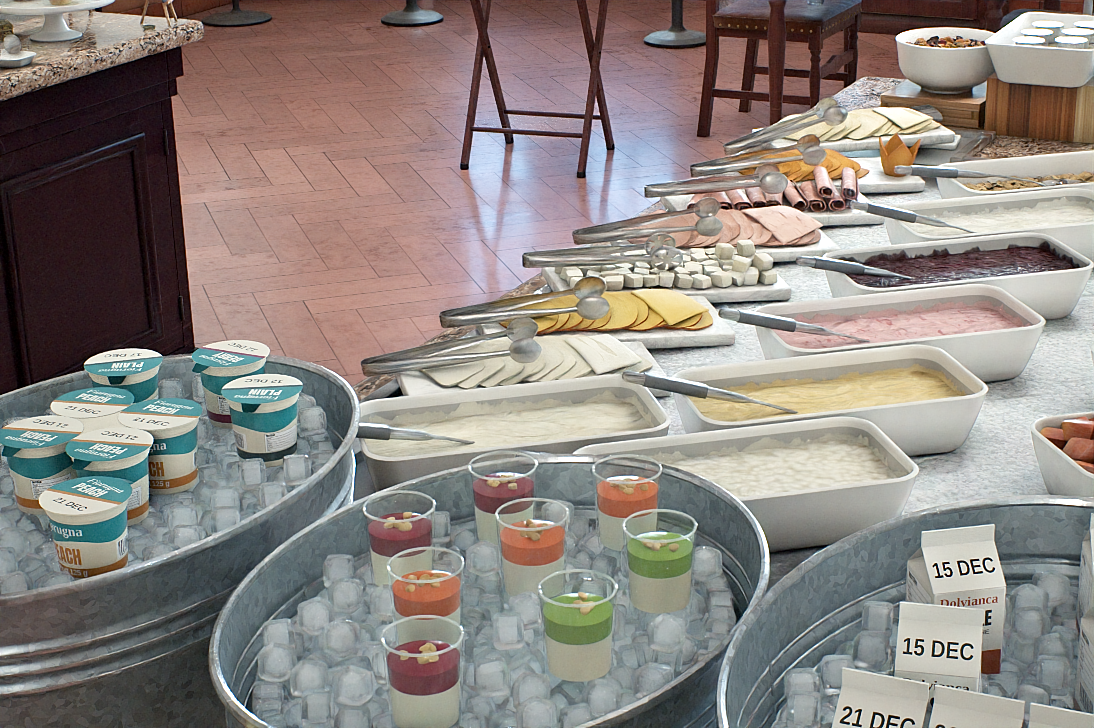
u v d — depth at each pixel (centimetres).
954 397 213.7
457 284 566.6
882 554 153.3
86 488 155.3
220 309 551.1
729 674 132.4
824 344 238.3
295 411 174.8
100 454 161.6
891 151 319.7
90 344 455.9
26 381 436.3
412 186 666.3
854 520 195.3
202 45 900.8
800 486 199.0
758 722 140.8
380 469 203.0
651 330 250.8
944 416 214.4
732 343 252.0
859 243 291.5
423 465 202.9
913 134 334.6
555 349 237.1
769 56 676.9
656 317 251.4
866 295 246.4
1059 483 201.5
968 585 140.8
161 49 452.9
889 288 248.6
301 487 162.2
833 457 205.6
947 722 120.8
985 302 249.0
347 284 569.1
